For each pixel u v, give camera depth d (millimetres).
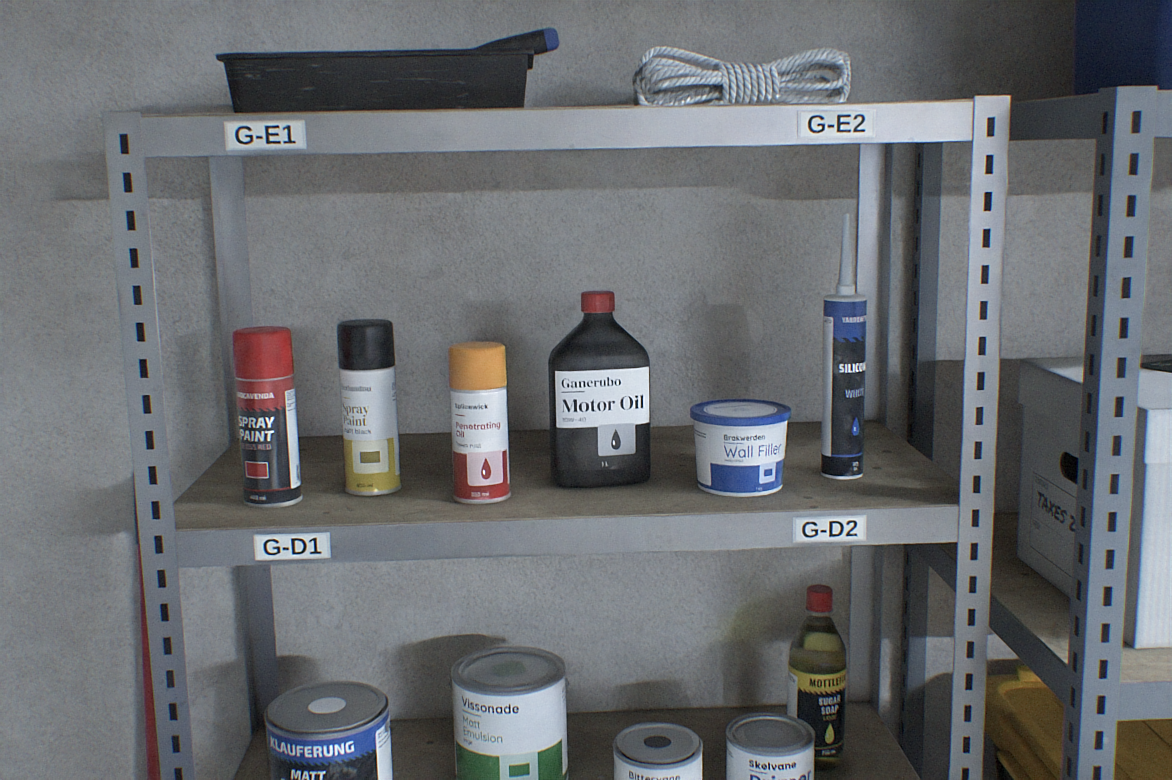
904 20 1717
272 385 1395
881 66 1727
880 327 1788
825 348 1479
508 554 1362
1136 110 1152
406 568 1829
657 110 1282
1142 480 1308
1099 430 1207
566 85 1713
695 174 1743
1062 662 1314
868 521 1373
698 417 1427
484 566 1834
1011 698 1771
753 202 1754
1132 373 1198
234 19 1678
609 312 1455
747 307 1781
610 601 1852
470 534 1356
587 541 1363
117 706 1848
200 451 1784
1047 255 1786
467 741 1610
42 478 1781
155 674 1366
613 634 1862
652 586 1851
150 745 1782
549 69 1708
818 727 1663
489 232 1745
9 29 1668
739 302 1779
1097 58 1467
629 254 1760
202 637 1834
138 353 1302
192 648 1837
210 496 1471
